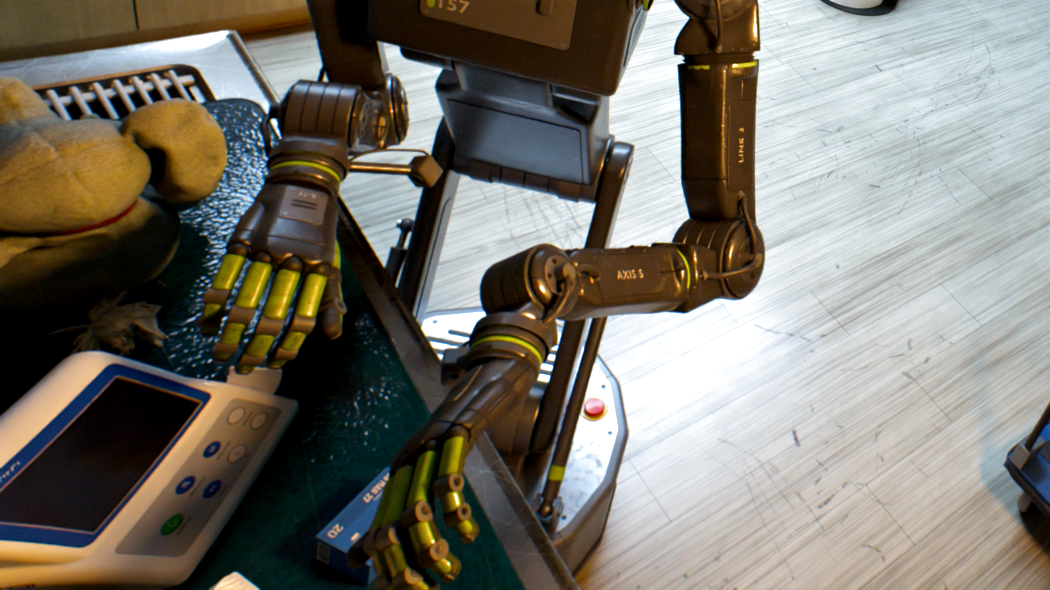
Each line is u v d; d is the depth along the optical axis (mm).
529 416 1635
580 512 1647
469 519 725
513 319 850
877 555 2011
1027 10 4003
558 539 1604
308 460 915
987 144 3209
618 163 1624
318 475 908
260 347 851
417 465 742
